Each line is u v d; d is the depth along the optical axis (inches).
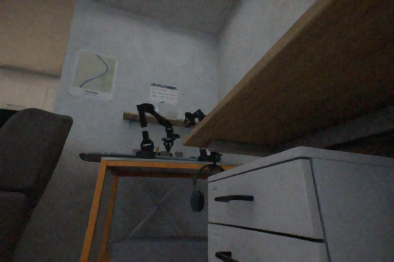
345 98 20.40
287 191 14.79
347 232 13.28
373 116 22.64
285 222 14.73
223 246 22.33
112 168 61.50
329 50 14.64
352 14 12.21
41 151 53.92
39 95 153.31
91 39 97.61
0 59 146.08
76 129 84.95
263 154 35.04
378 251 13.47
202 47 113.92
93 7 102.47
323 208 13.32
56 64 147.46
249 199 18.14
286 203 14.78
